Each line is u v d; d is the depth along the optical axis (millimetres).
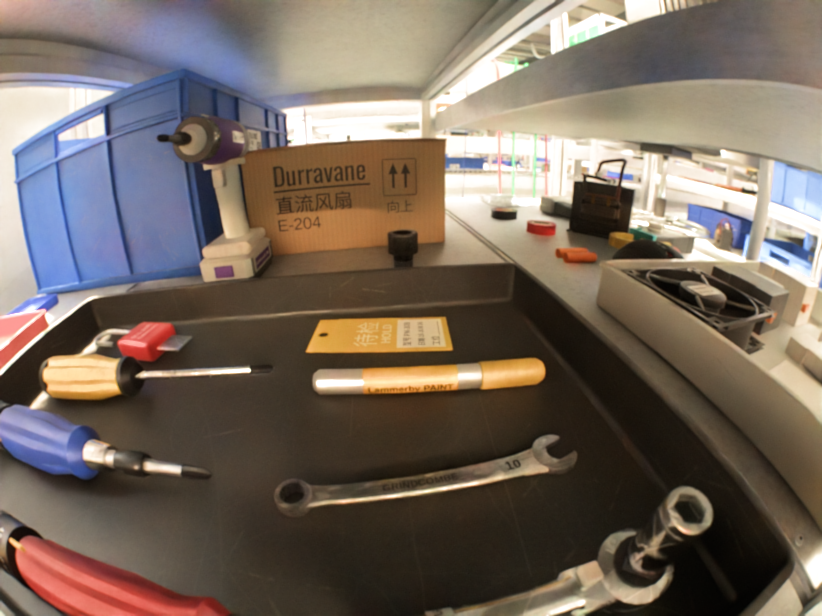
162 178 358
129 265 393
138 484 126
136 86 292
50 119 498
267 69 542
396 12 342
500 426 173
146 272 403
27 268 507
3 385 134
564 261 434
